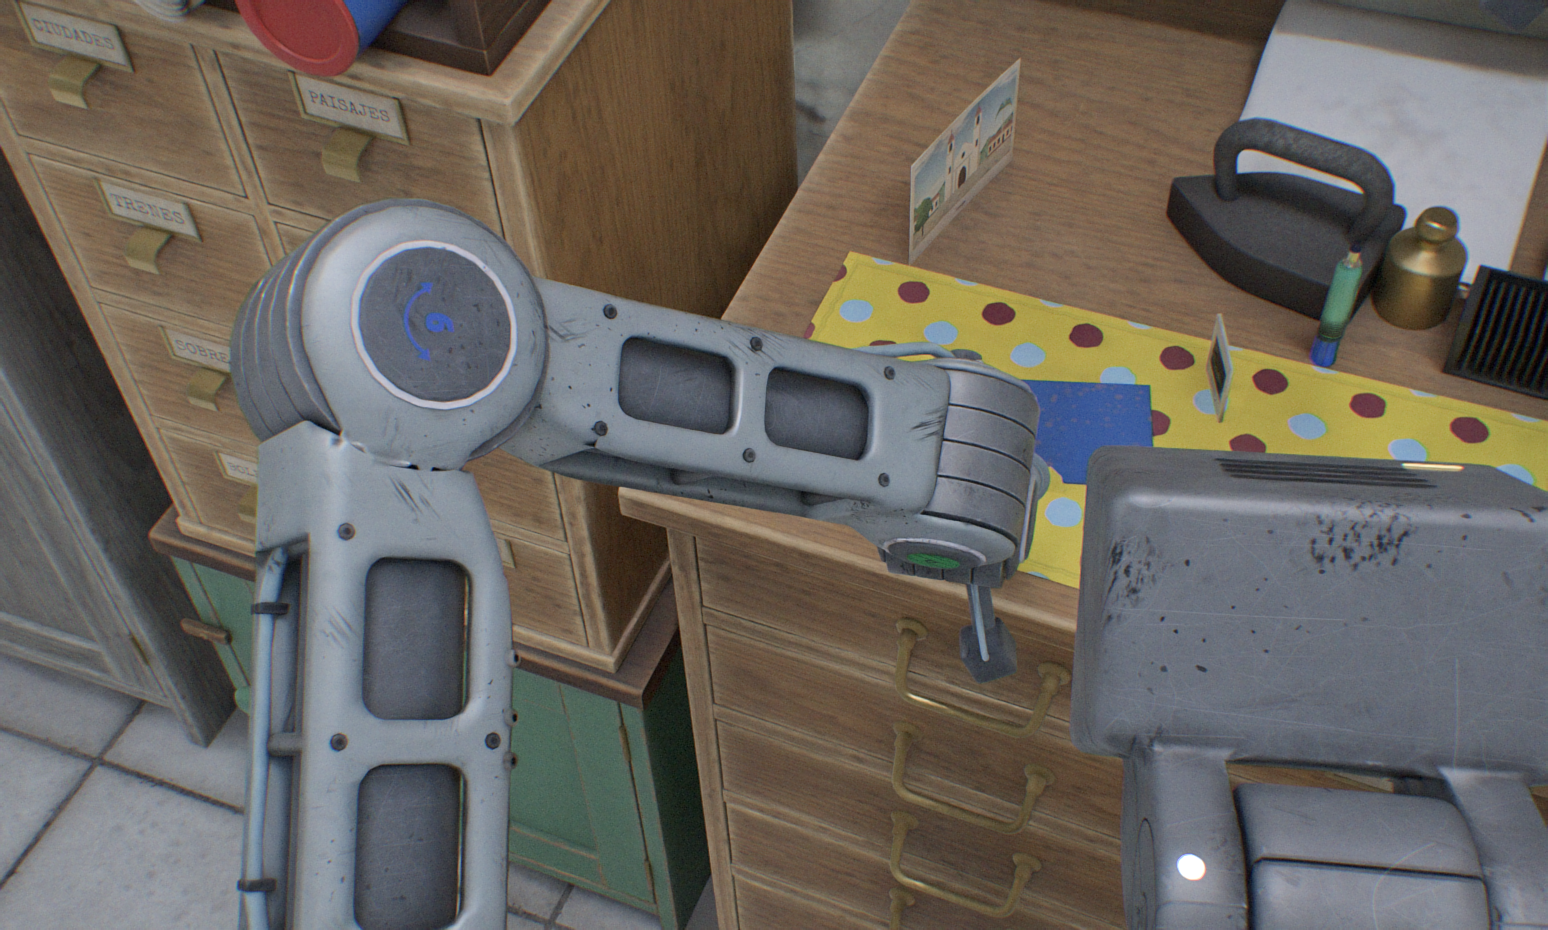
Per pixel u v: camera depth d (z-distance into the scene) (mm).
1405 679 343
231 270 1291
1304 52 1414
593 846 1801
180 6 1061
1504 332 1240
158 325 1384
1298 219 1275
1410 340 1248
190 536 1621
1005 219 1341
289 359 610
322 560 604
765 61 1451
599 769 1648
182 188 1241
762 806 1485
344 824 594
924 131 1410
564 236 1182
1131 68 1451
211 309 1339
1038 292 1291
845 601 1214
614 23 1165
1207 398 1218
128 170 1250
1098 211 1344
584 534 1374
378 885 609
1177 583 344
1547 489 1159
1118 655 348
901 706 1286
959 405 764
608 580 1442
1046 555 1137
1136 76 1444
